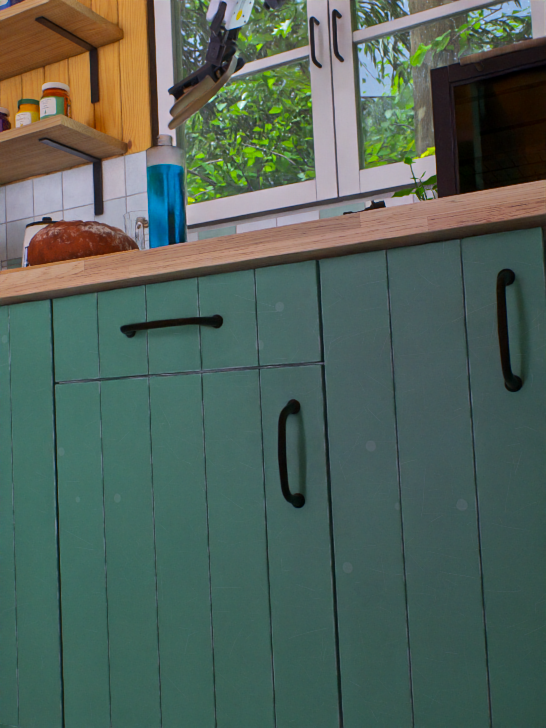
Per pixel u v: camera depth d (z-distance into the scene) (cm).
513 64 108.6
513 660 89.2
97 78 199.1
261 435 106.4
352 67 166.1
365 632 98.0
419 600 94.8
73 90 204.1
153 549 114.5
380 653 96.9
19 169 203.4
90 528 120.5
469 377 93.1
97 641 119.1
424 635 94.3
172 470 113.3
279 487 104.7
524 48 104.0
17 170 204.1
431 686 93.7
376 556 97.6
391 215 94.0
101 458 120.0
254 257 103.2
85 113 201.7
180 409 113.0
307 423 103.0
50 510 124.7
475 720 91.0
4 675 128.4
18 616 127.3
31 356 127.9
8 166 200.5
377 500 97.8
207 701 109.0
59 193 205.2
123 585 117.0
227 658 107.7
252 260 104.2
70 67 204.9
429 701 93.7
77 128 177.9
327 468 101.7
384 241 95.9
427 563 94.4
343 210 165.1
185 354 112.9
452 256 94.3
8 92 215.9
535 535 88.5
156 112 194.3
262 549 105.6
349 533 99.5
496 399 91.1
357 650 98.4
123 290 119.0
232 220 183.0
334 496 100.7
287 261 106.1
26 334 128.7
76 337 123.3
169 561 113.0
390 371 97.6
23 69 210.4
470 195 89.4
